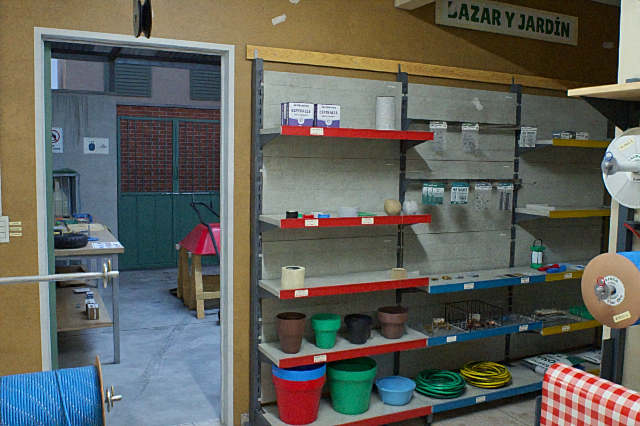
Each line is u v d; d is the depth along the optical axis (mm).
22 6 2606
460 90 3608
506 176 3832
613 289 1825
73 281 5255
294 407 2985
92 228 5032
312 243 3256
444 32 3624
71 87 11124
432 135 3182
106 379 3892
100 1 2749
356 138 3318
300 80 3138
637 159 1837
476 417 3414
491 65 3809
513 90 3840
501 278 3548
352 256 3375
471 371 3607
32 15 2627
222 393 3277
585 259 4239
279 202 3148
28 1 2614
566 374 1887
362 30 3373
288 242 3192
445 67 3624
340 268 3347
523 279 3571
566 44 4090
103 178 7255
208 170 11025
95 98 7130
